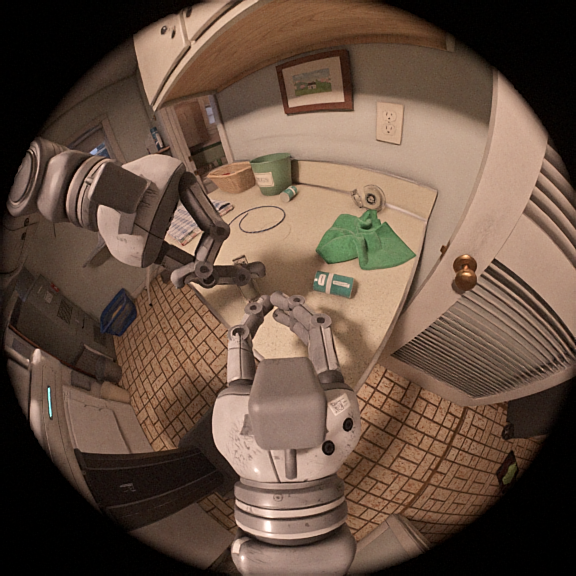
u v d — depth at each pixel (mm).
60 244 602
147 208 80
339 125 343
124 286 1487
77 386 483
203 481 341
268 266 337
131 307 1415
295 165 531
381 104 224
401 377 880
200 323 1336
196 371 1081
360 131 324
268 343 243
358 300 265
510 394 242
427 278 380
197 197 105
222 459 525
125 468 143
